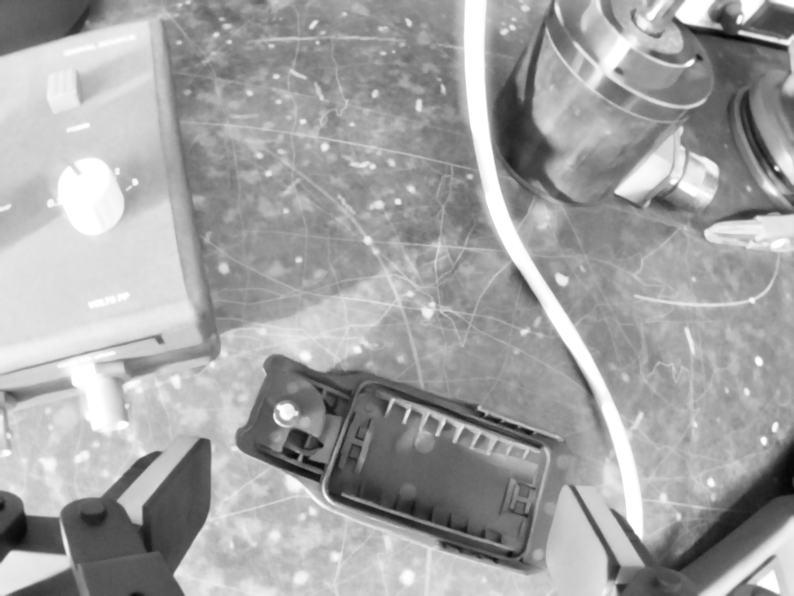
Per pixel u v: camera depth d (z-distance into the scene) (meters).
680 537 0.178
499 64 0.221
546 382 0.184
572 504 0.123
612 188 0.196
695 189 0.196
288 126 0.191
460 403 0.175
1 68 0.126
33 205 0.118
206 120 0.185
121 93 0.131
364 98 0.201
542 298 0.187
